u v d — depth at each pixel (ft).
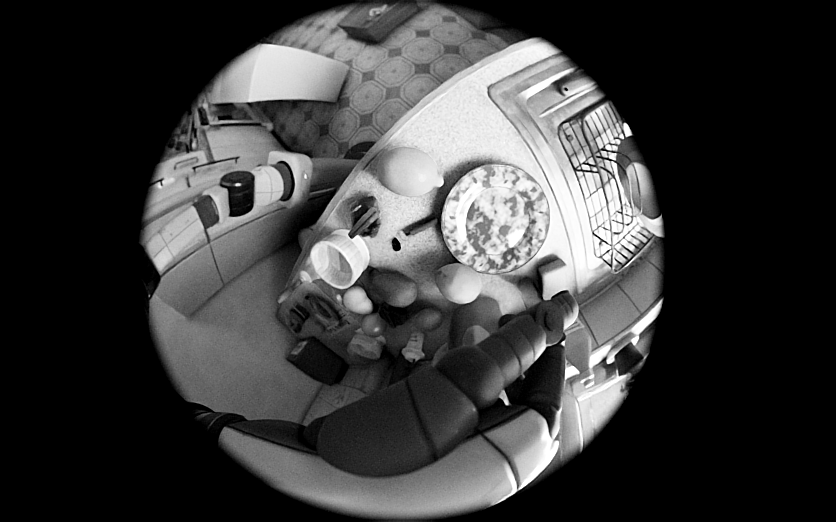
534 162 0.553
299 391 2.370
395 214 0.946
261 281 3.062
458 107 0.534
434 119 0.604
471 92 0.464
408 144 0.712
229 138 1.721
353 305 1.270
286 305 2.264
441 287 0.866
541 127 0.438
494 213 0.750
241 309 2.358
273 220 2.576
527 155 0.550
